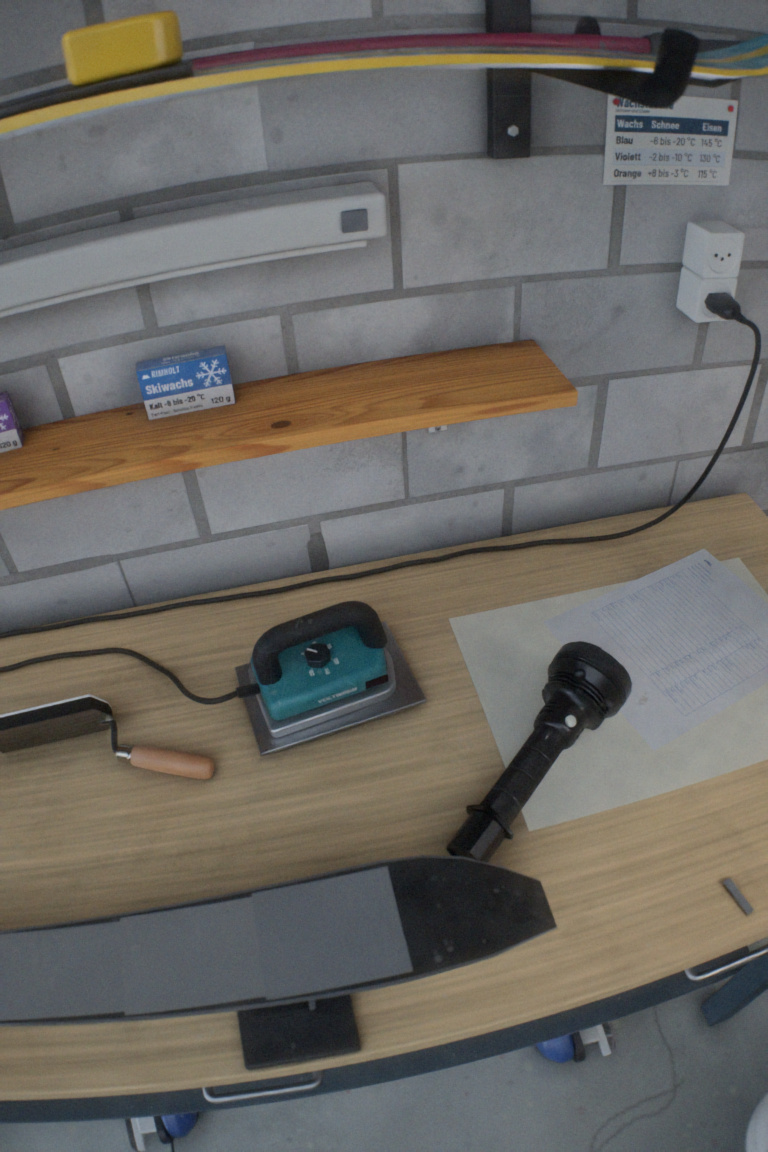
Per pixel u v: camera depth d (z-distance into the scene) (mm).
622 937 615
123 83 381
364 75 613
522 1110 1169
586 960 603
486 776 753
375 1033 571
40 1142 1124
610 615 901
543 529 1027
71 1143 1129
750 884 635
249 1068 543
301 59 419
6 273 610
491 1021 571
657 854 671
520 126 654
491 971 605
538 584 949
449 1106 1188
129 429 756
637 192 741
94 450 732
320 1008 579
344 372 809
